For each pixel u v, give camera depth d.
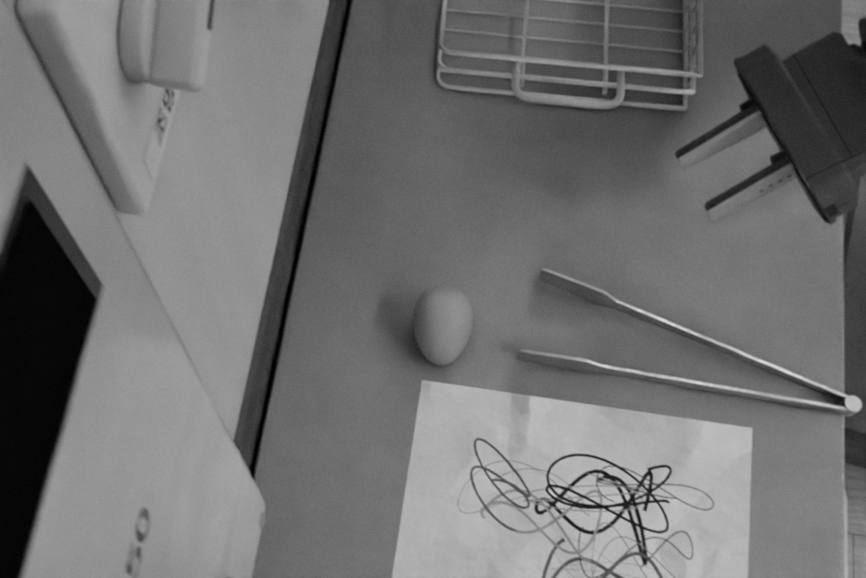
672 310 0.815
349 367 0.791
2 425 0.170
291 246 0.807
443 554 0.742
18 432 0.177
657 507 0.758
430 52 0.896
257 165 0.648
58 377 0.192
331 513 0.750
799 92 0.692
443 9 0.850
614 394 0.789
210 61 0.505
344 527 0.747
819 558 0.748
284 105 0.708
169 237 0.478
